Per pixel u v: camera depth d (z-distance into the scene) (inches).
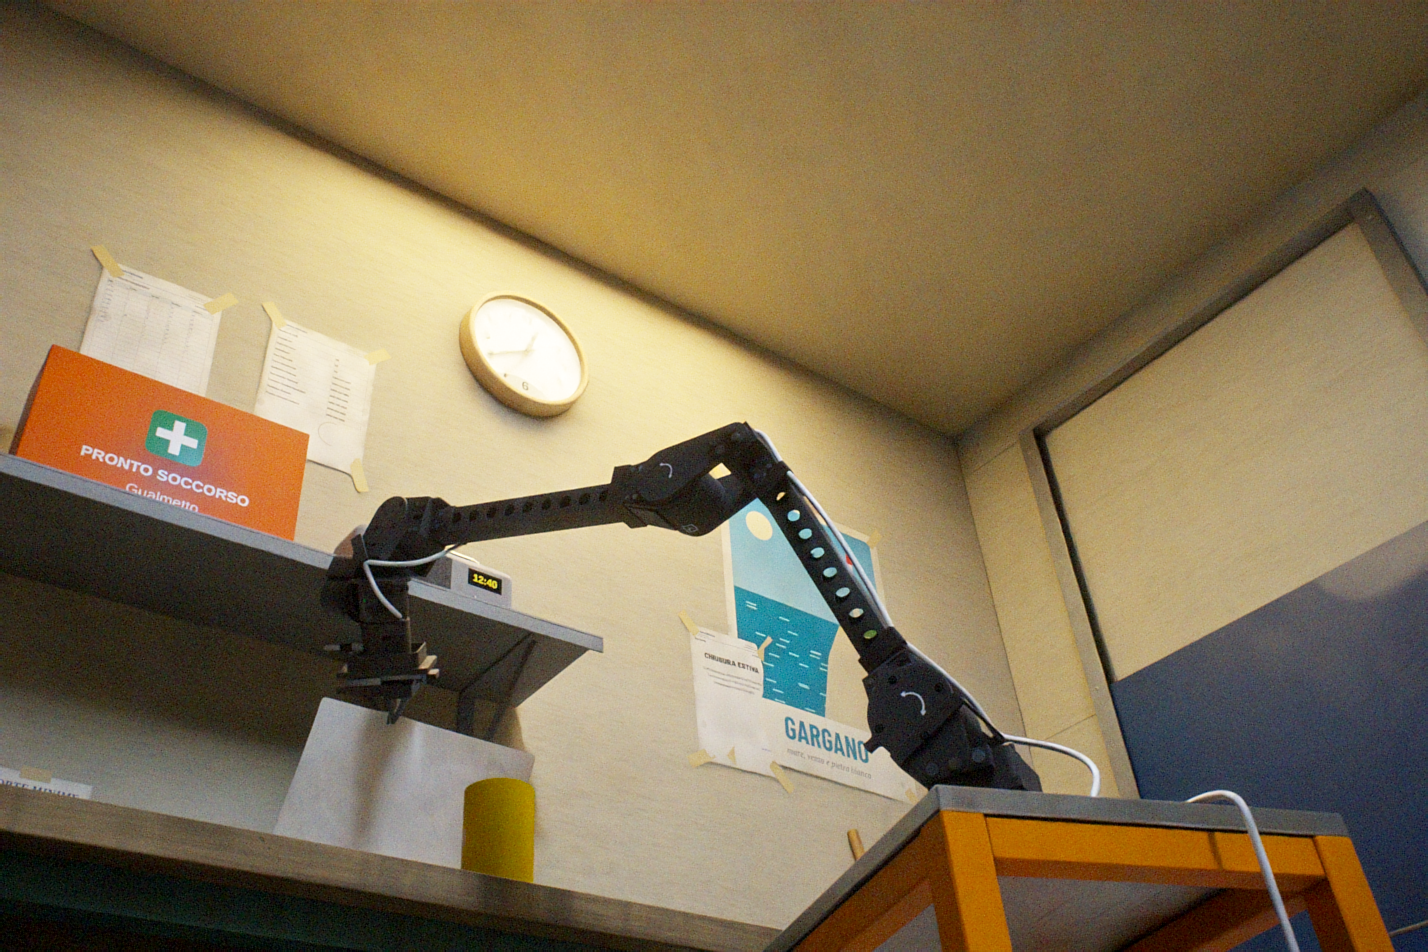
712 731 98.88
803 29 103.21
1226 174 118.04
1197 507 116.58
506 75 104.90
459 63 103.73
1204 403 119.76
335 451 91.14
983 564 135.93
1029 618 128.49
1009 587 132.06
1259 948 97.26
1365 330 108.72
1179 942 37.04
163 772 71.72
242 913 46.02
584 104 107.62
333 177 106.67
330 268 100.78
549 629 79.78
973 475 141.94
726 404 123.27
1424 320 102.56
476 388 103.53
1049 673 124.12
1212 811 32.19
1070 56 106.82
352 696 81.58
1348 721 97.44
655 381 118.43
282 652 80.23
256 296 94.60
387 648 58.52
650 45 103.51
